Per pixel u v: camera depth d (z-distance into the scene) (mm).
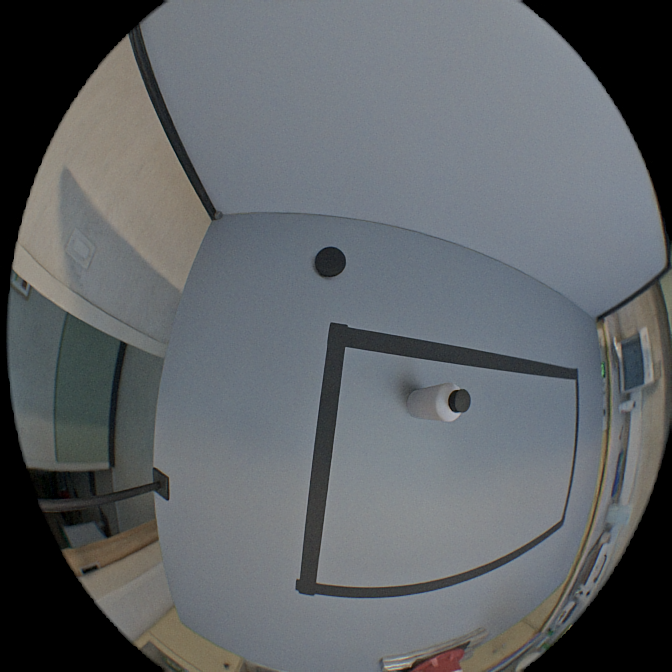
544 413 377
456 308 445
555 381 401
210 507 311
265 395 384
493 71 106
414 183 371
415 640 200
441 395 258
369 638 215
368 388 394
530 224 337
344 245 477
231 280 447
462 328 432
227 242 478
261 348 408
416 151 303
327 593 269
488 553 281
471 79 139
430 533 313
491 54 80
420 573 283
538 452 349
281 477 344
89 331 766
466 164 290
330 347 412
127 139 221
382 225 499
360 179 391
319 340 416
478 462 353
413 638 204
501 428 372
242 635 185
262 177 398
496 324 439
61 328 425
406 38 115
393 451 363
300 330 420
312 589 271
